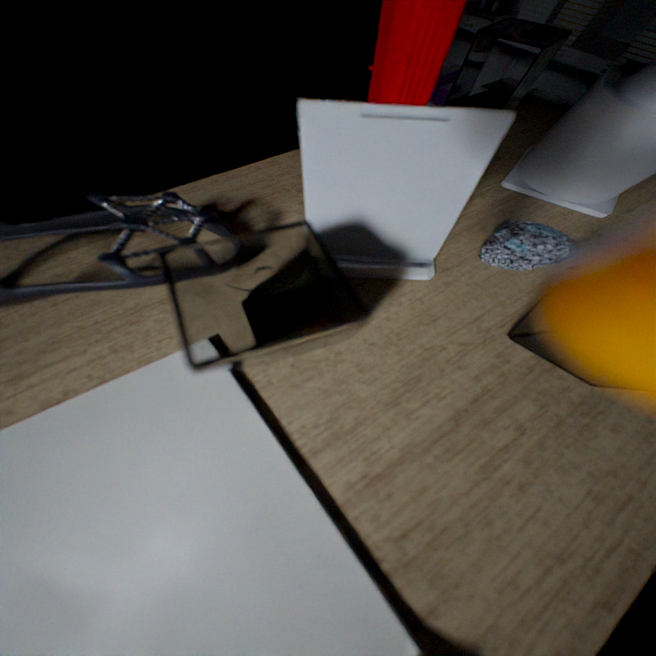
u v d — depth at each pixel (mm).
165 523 101
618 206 210
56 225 131
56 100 1751
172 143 1734
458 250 181
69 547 97
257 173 214
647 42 671
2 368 132
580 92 957
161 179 1555
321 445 120
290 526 102
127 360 136
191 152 1439
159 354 138
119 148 1687
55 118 1828
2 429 114
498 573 101
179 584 93
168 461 111
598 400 135
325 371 137
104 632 87
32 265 163
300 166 220
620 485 117
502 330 152
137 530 100
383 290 163
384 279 167
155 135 1771
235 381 128
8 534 98
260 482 108
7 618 88
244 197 199
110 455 111
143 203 192
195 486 107
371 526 107
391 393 133
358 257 169
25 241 171
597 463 121
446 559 103
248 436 116
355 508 109
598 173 175
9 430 114
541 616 96
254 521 102
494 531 107
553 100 982
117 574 94
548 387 137
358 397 131
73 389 128
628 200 214
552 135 187
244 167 217
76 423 117
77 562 95
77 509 102
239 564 96
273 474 110
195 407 121
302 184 209
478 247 183
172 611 90
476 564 102
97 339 141
